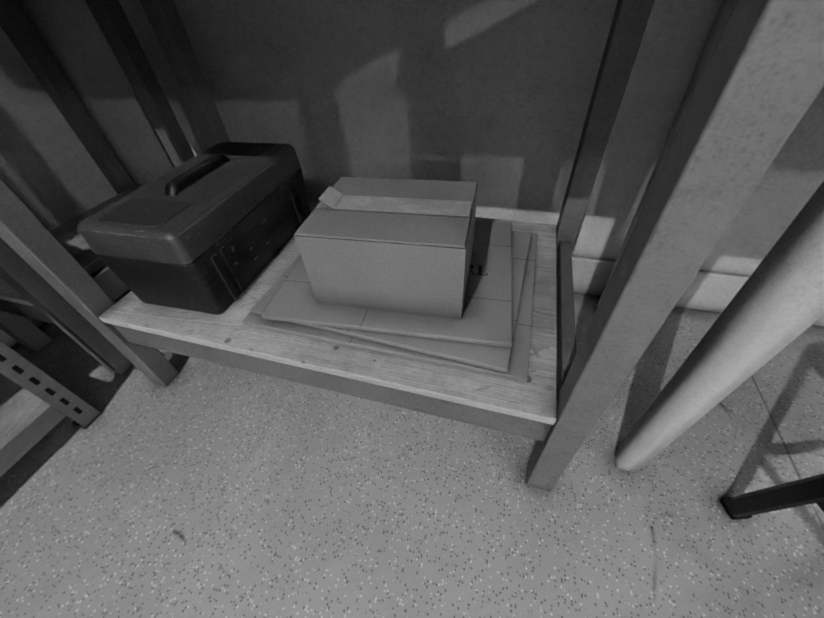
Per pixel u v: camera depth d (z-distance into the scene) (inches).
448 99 29.62
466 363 20.73
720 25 20.27
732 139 8.08
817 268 11.93
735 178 8.58
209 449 28.31
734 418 27.56
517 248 28.17
